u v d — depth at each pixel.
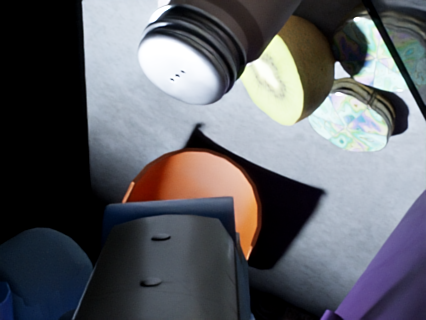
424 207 0.464
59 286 0.171
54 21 2.203
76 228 3.237
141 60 0.327
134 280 0.088
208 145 0.572
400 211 0.532
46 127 2.698
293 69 0.402
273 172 0.562
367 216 0.553
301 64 0.402
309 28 0.414
